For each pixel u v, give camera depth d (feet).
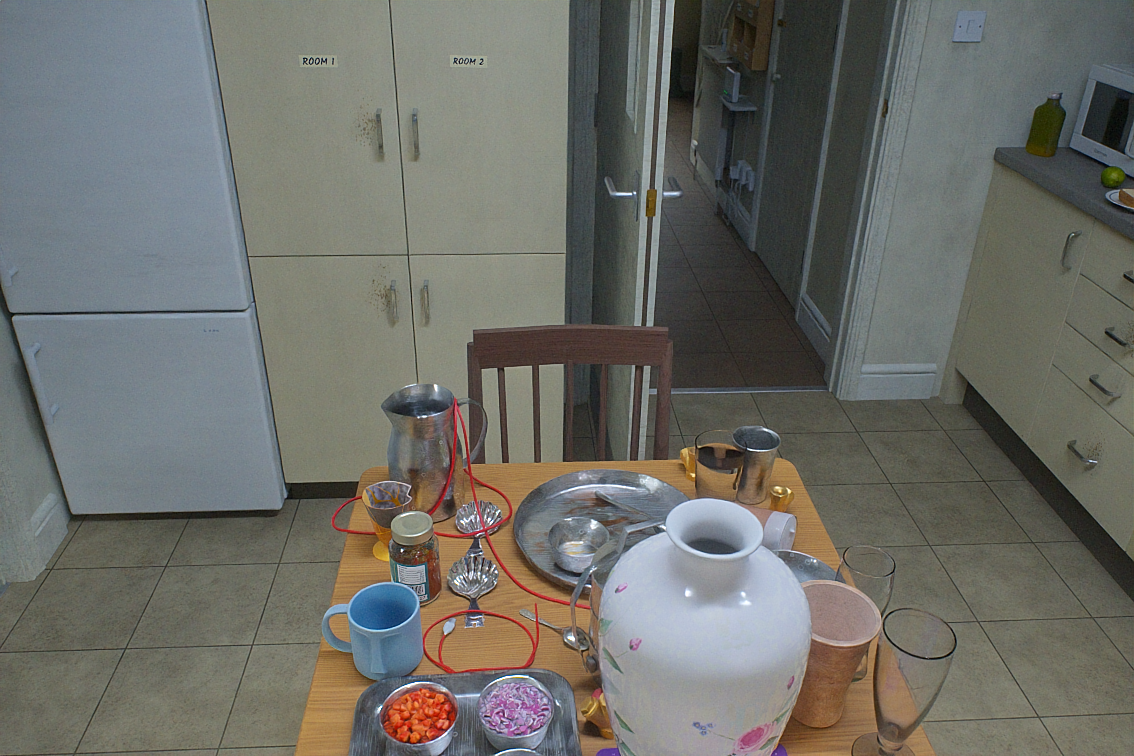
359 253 7.512
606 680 2.807
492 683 3.533
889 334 10.396
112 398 7.848
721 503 2.767
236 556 8.143
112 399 7.853
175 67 6.581
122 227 7.128
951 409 10.565
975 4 8.711
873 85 9.497
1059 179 8.335
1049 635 7.396
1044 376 8.664
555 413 8.360
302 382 8.061
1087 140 8.888
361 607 3.786
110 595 7.682
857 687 3.722
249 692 6.788
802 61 12.377
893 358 10.551
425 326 7.864
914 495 9.072
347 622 4.014
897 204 9.644
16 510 7.564
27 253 7.185
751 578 2.672
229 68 6.760
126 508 8.406
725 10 17.155
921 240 9.858
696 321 12.593
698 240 15.427
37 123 6.714
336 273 7.586
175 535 8.391
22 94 6.610
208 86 6.666
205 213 7.112
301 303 7.698
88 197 6.999
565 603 4.123
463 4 6.637
